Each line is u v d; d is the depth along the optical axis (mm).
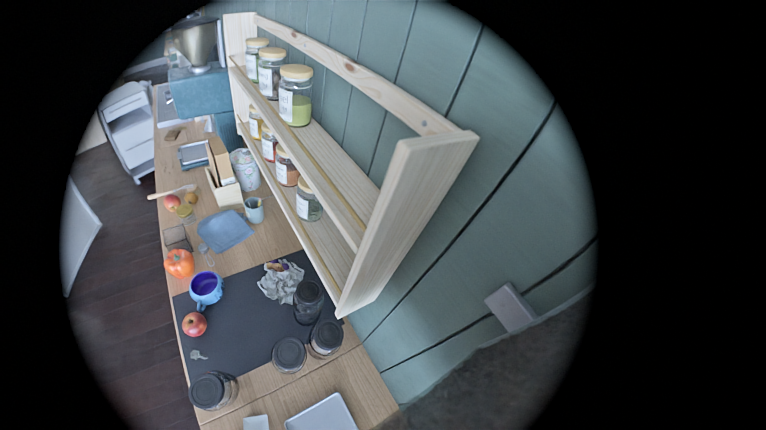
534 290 224
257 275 826
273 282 792
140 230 1924
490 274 267
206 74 837
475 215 269
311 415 602
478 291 290
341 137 457
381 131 359
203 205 992
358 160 433
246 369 648
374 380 675
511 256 237
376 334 612
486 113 211
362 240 304
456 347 357
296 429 578
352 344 731
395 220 273
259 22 584
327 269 489
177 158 1161
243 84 612
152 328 1482
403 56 268
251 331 713
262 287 797
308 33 426
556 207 182
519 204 213
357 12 299
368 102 355
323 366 683
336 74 400
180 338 670
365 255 312
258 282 773
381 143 363
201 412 571
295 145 452
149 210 2063
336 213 358
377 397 648
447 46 215
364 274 369
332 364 690
